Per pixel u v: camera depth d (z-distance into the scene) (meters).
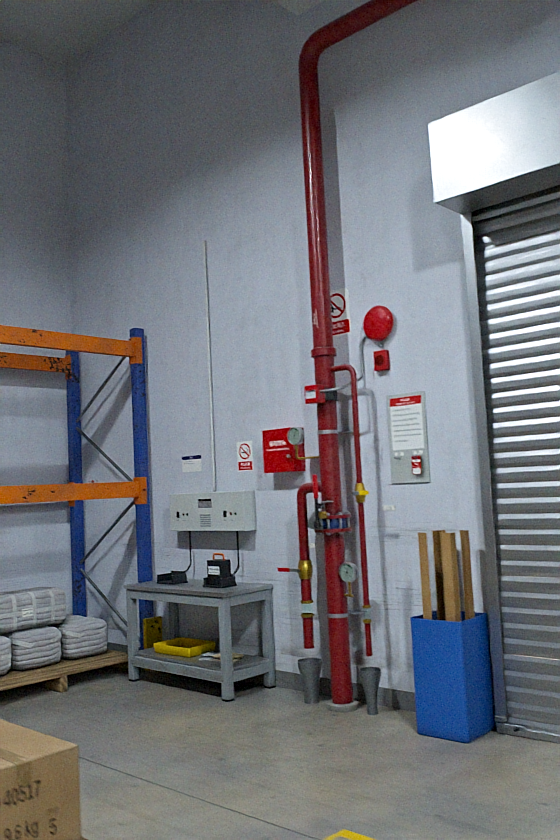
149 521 5.591
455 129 3.692
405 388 4.246
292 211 4.841
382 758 3.467
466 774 3.228
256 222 5.050
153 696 4.719
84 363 6.327
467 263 3.916
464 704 3.615
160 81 5.767
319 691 4.581
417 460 4.142
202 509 5.157
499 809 2.870
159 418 5.660
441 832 2.707
